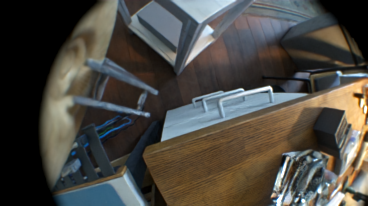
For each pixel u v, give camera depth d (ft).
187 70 2.778
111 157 2.700
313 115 0.794
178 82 2.787
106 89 2.377
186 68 2.763
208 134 0.618
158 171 0.591
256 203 0.810
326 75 2.069
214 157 0.649
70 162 0.426
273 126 0.706
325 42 1.993
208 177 0.665
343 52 1.770
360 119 1.189
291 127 0.748
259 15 2.858
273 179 0.800
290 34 2.875
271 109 0.730
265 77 3.163
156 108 2.782
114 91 2.444
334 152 0.728
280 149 0.758
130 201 0.582
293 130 0.758
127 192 0.569
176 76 2.747
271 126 0.702
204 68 2.862
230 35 2.822
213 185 0.683
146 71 2.552
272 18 2.967
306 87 3.783
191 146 0.607
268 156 0.741
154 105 2.757
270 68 3.282
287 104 0.750
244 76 3.140
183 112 1.728
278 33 3.119
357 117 1.127
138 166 0.895
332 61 2.239
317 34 1.996
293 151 0.798
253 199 0.792
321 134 0.767
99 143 0.496
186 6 0.650
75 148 0.379
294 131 0.763
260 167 0.742
